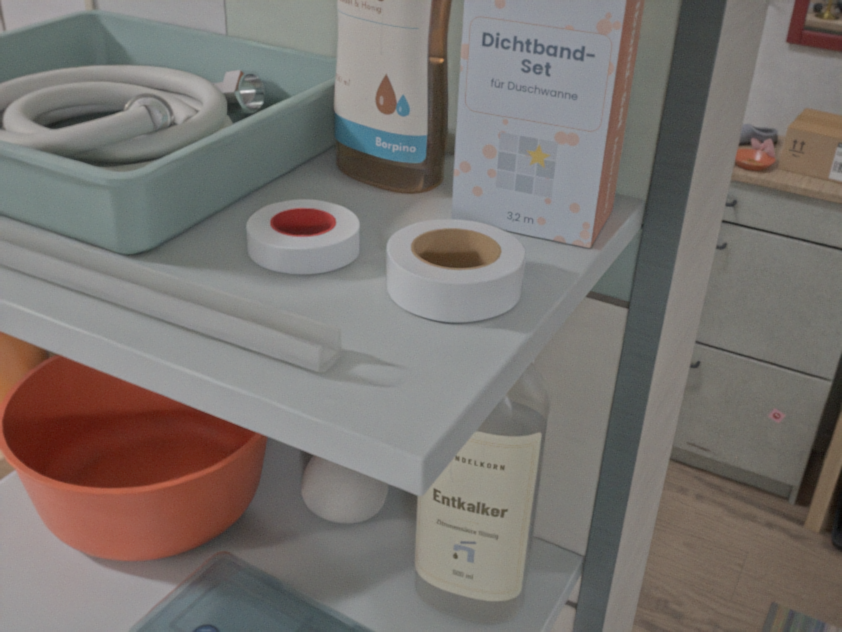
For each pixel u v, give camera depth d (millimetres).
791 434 2593
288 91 607
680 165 517
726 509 2682
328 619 622
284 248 443
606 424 621
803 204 2306
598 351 599
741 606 2385
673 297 574
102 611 621
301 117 535
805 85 2485
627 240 524
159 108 518
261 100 610
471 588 608
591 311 588
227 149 484
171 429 768
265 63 607
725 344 2567
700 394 2670
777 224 2357
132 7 652
